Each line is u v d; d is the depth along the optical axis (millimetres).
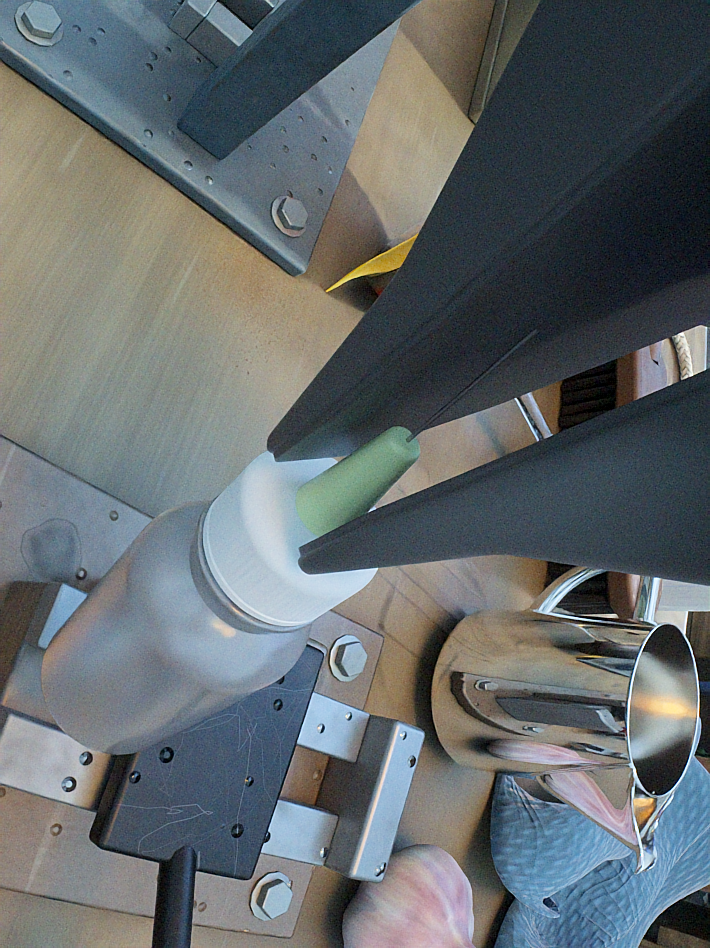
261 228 264
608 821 222
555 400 384
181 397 244
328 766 211
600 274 56
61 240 225
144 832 151
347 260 300
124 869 200
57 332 220
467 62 385
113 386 230
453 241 54
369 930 230
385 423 77
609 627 243
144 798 153
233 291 263
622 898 312
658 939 587
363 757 202
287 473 85
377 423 76
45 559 200
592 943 296
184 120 242
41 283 219
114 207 238
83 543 208
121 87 236
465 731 266
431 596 304
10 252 214
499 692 255
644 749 257
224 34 247
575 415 373
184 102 251
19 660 162
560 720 233
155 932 144
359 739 204
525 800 302
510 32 381
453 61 377
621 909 309
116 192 239
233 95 225
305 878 237
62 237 225
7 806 183
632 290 61
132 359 235
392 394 69
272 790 172
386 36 330
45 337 218
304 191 280
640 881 316
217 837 162
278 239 268
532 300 57
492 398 79
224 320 258
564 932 308
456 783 300
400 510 63
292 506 83
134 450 231
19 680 161
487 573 328
